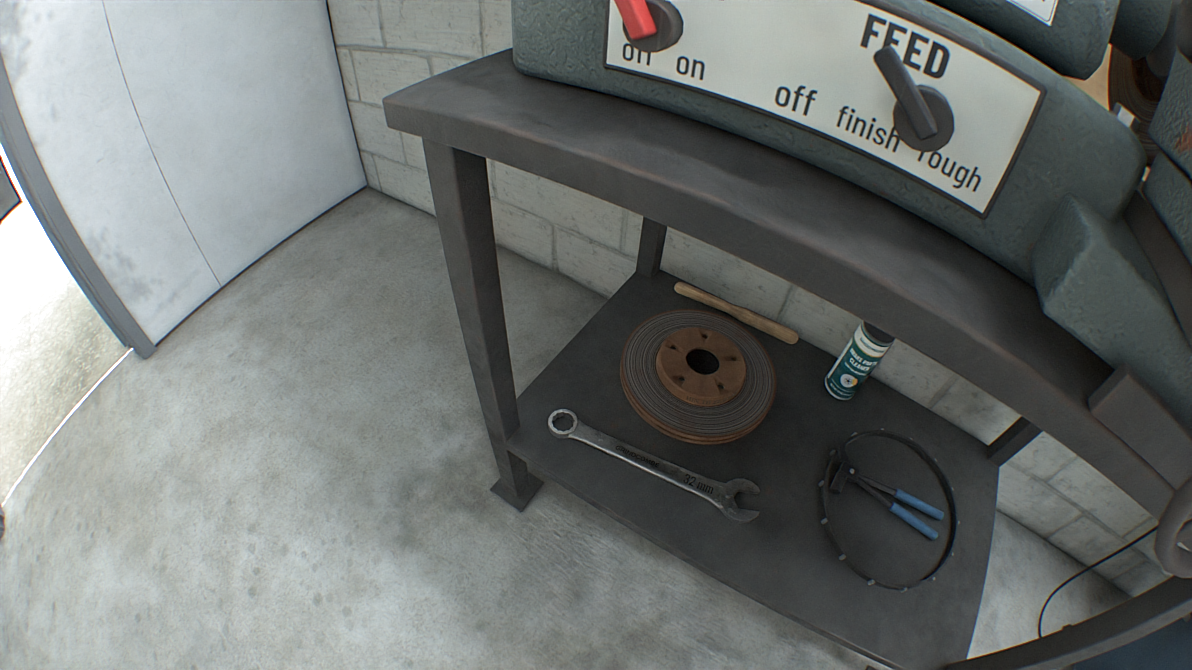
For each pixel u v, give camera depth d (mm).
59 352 1086
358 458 960
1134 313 120
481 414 1048
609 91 311
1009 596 723
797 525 651
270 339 1165
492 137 293
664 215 259
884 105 195
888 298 205
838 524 649
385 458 965
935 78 167
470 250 443
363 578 795
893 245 221
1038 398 171
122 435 920
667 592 810
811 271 225
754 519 660
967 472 694
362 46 1142
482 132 295
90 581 642
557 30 293
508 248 1397
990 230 206
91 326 1176
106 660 533
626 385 785
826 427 763
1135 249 128
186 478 876
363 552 829
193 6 732
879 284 204
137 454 893
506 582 815
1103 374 168
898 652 507
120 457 877
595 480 699
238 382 1067
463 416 1043
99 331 1162
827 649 719
